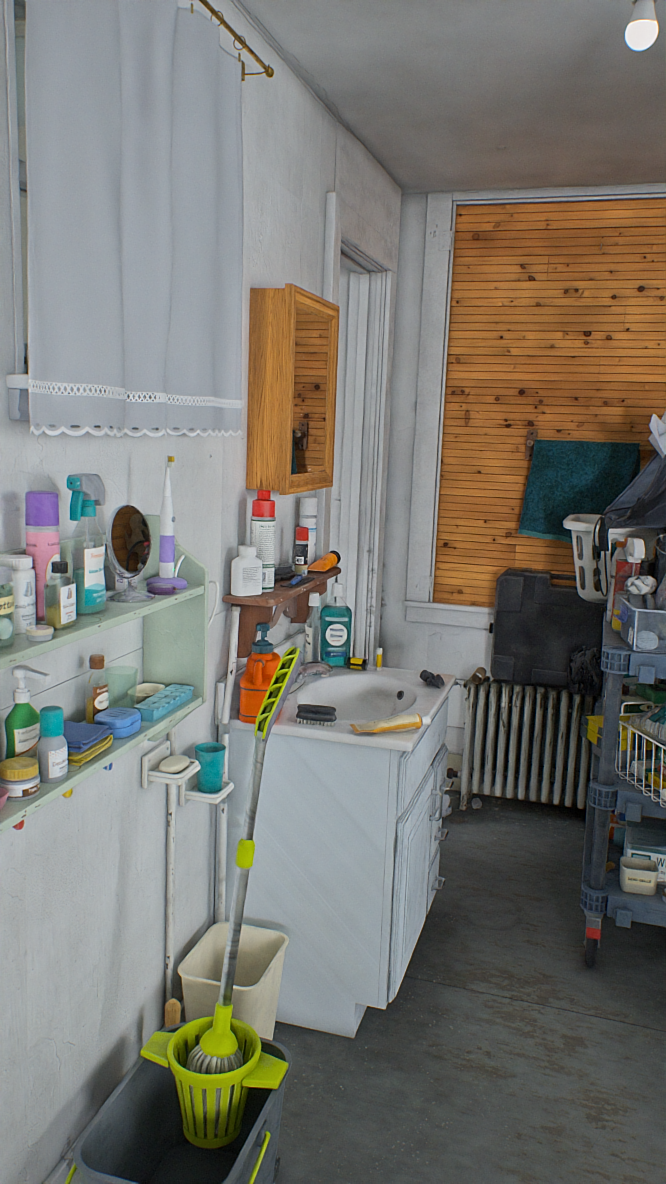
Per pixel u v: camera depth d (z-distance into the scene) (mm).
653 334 3467
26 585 1359
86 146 1381
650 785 2641
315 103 2610
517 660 3650
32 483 1482
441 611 3840
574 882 3185
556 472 3569
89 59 1379
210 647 2223
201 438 2074
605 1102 2151
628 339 3494
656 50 2228
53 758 1392
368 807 2222
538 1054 2303
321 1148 1980
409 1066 2240
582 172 3255
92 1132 1649
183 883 2192
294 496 2724
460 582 3817
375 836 2229
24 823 1407
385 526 3870
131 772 1891
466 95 2555
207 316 1831
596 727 2801
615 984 2608
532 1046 2331
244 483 2341
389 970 2287
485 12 2056
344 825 2248
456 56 2296
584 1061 2285
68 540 1575
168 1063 1799
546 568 3709
